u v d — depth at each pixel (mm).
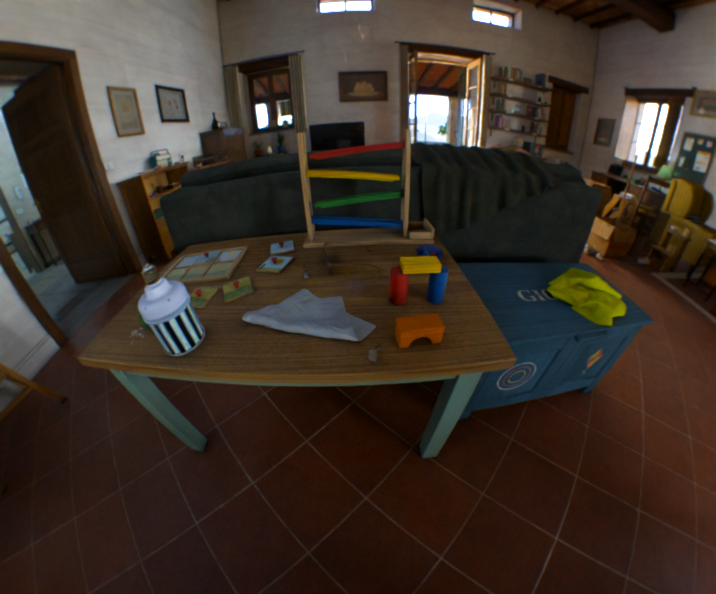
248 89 3725
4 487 402
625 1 1233
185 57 2248
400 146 667
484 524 556
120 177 1748
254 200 927
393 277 512
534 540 479
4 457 508
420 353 434
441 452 781
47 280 2235
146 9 1359
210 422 886
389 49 3216
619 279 1644
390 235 839
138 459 705
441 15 2784
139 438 780
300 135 632
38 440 641
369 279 640
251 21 2783
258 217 970
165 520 546
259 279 665
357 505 651
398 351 441
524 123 3843
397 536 563
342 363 424
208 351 449
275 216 972
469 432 830
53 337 1137
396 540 554
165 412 626
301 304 559
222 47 3001
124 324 519
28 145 1105
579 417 786
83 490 543
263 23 2832
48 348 1087
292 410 952
